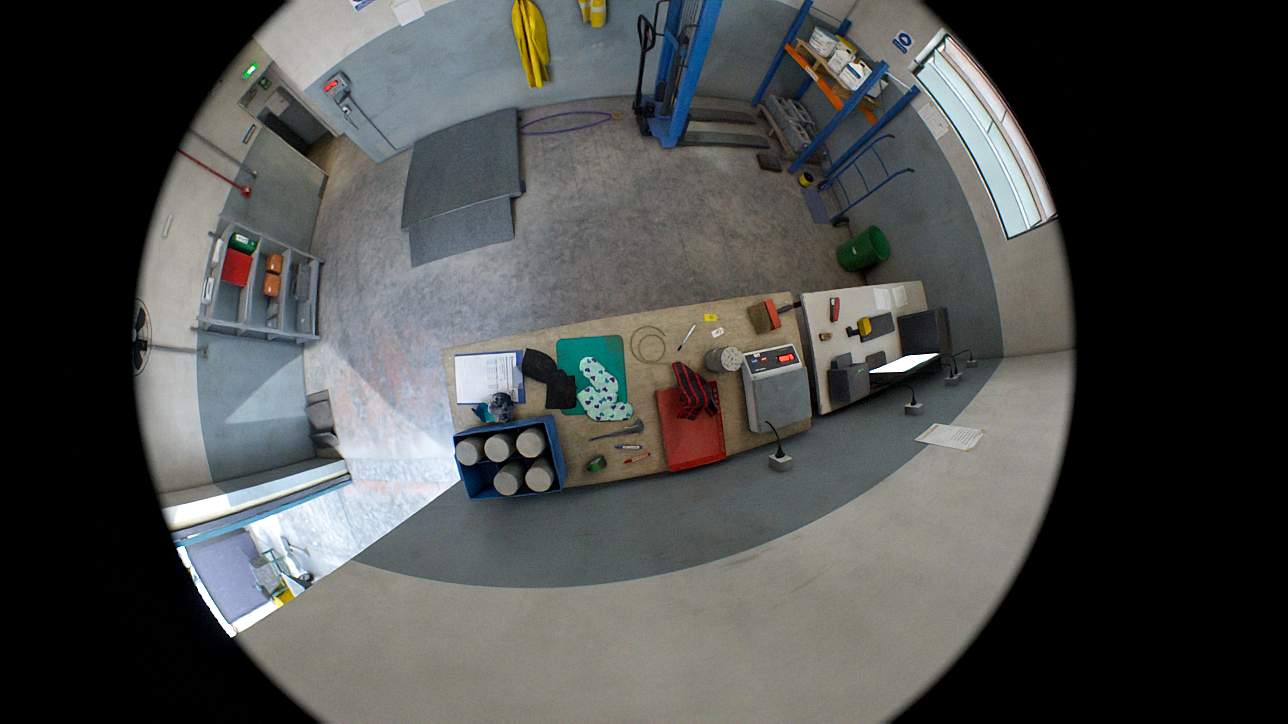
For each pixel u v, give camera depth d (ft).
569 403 3.828
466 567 2.023
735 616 1.139
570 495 3.716
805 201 7.235
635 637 1.160
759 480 2.957
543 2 3.436
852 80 3.160
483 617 1.364
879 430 2.882
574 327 3.972
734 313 3.996
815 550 1.445
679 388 3.898
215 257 2.202
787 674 0.547
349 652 0.558
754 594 1.276
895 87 2.563
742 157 7.331
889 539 1.085
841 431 3.461
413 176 6.964
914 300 4.495
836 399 4.122
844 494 1.960
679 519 2.591
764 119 7.525
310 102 4.574
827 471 2.534
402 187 7.248
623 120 7.410
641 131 7.096
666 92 5.759
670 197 7.171
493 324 6.885
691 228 7.098
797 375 3.550
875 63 2.368
